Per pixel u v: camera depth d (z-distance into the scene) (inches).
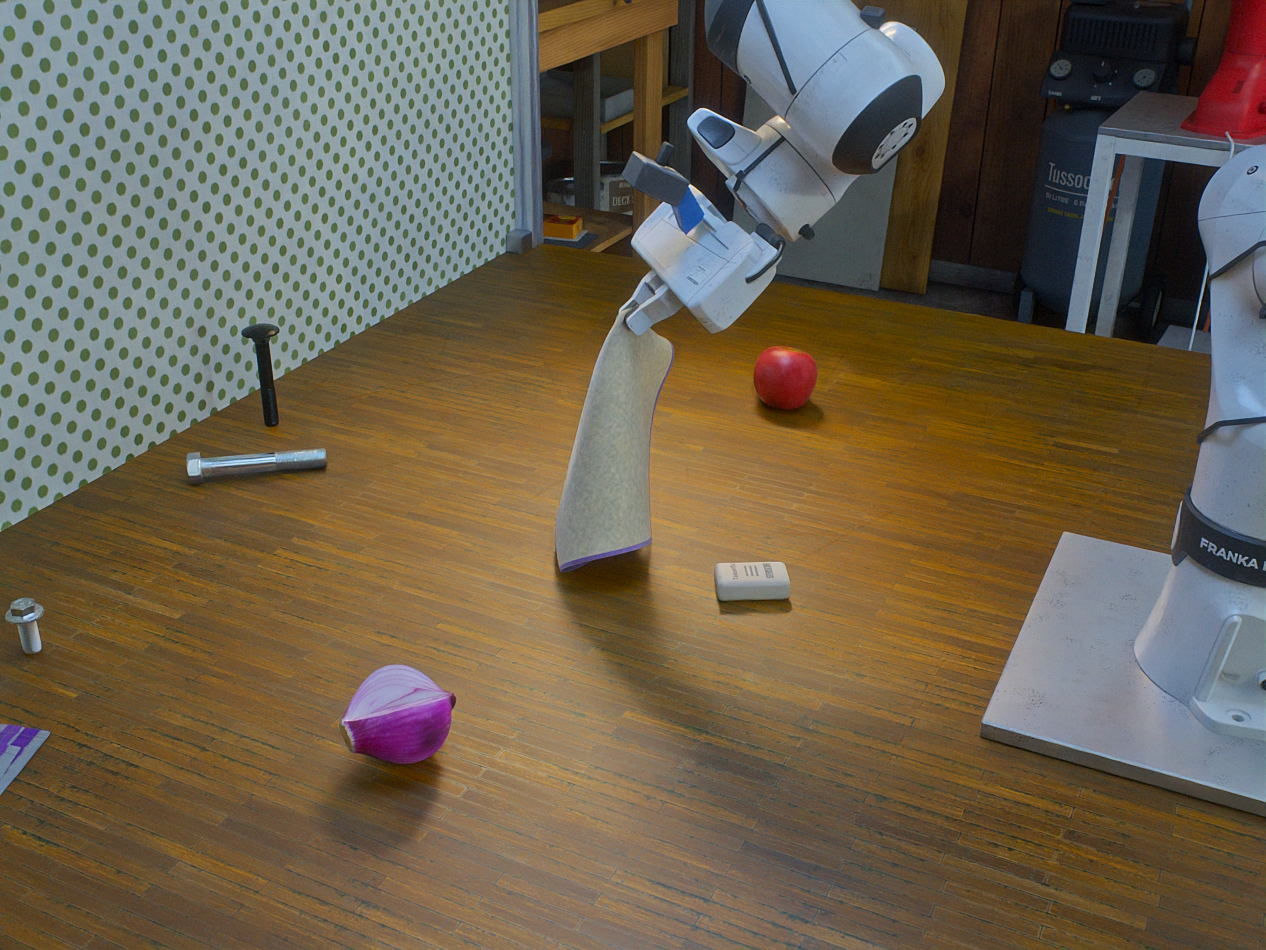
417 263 70.97
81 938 33.25
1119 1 134.35
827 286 162.81
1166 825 37.13
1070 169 135.85
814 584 47.68
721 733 40.41
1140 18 130.15
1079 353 66.25
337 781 38.38
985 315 154.94
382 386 62.05
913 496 53.38
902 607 46.45
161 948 33.00
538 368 64.02
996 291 161.85
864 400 61.22
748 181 43.84
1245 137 106.67
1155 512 52.44
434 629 45.03
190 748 39.58
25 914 33.92
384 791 38.03
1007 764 39.30
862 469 55.34
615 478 46.31
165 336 55.78
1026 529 51.20
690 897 34.63
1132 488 54.14
